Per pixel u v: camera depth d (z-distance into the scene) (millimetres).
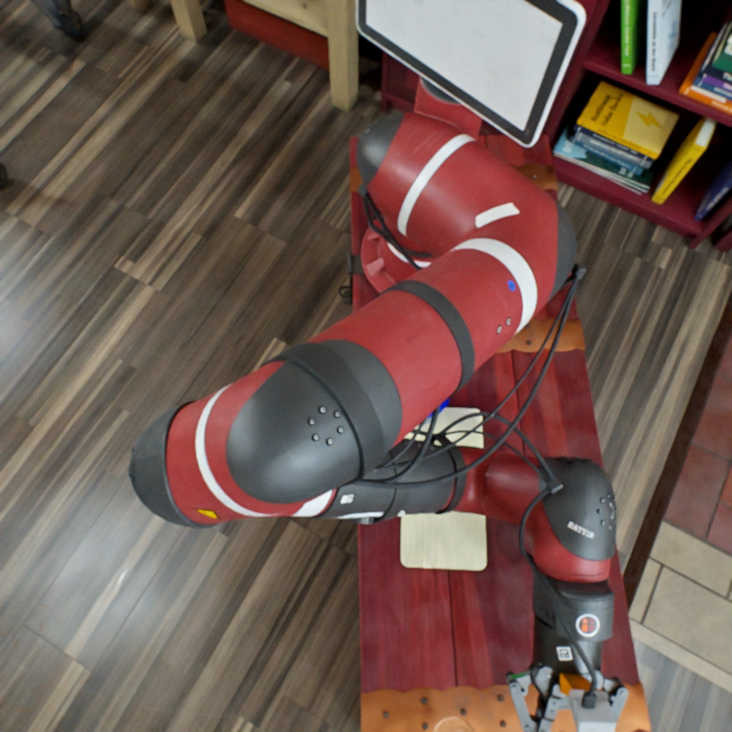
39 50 1899
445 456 707
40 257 1634
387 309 464
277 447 378
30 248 1644
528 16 528
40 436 1458
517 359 985
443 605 850
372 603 850
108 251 1643
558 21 511
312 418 388
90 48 1905
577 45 1335
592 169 1661
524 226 610
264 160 1759
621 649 833
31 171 1735
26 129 1788
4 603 1324
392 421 426
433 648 830
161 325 1567
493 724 797
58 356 1532
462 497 731
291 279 1620
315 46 1824
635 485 1433
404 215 686
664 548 1371
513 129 637
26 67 1874
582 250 1663
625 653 831
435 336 466
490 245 571
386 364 431
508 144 1142
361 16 678
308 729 1245
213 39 1925
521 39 550
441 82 663
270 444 378
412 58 668
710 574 1352
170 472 451
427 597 854
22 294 1594
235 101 1836
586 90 1771
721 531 1386
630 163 1625
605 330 1577
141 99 1834
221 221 1682
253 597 1334
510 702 807
